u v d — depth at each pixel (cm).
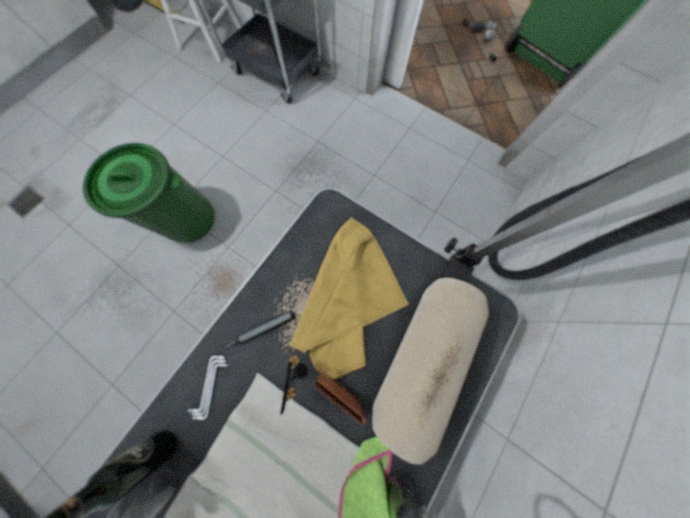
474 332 43.3
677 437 29.9
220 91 150.8
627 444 33.8
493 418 57.8
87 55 158.5
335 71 150.2
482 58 159.1
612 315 46.8
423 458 39.0
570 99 95.2
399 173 136.1
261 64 139.0
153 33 163.8
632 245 51.9
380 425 41.5
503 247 45.4
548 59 148.5
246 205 130.5
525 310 70.9
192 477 46.0
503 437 52.3
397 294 56.9
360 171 136.3
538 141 114.3
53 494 96.6
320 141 141.4
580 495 35.0
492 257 85.9
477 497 49.2
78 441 101.6
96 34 160.4
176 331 113.4
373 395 51.4
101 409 104.8
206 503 46.0
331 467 47.7
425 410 39.2
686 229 43.7
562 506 36.1
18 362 109.5
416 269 58.6
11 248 123.6
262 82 152.8
